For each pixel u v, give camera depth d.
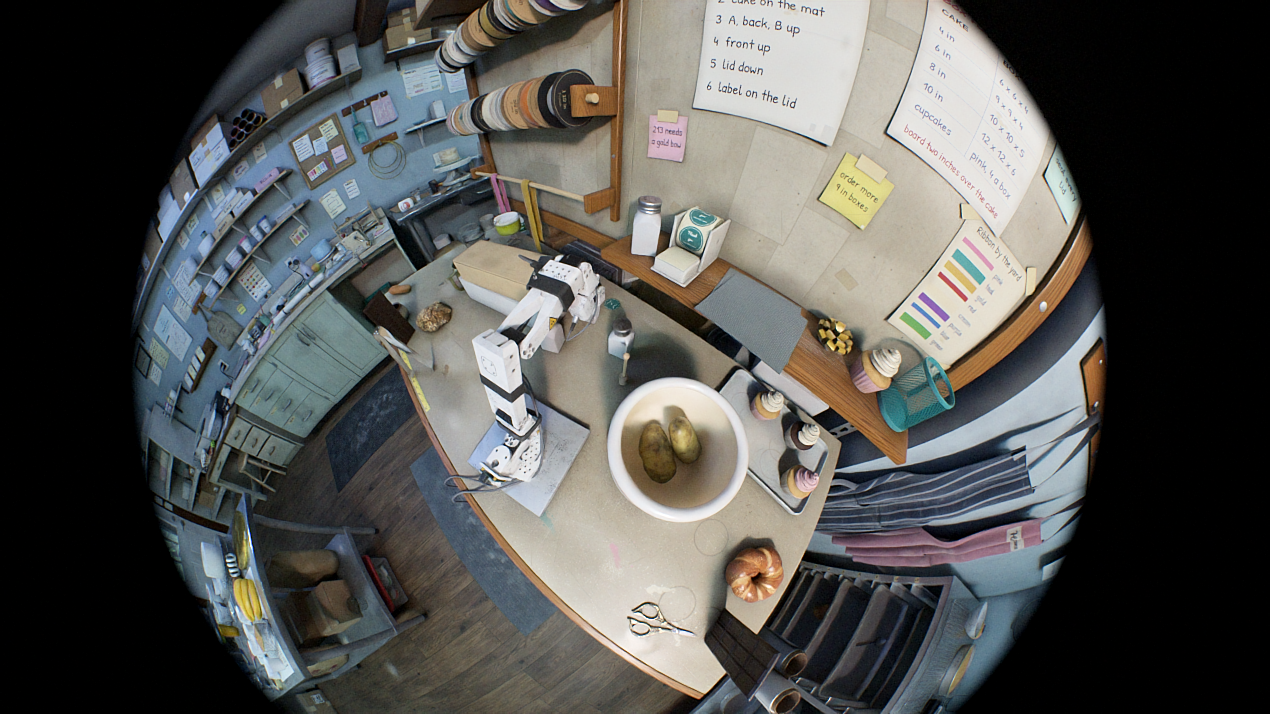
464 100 1.032
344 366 1.123
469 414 0.441
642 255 0.389
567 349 0.539
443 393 0.462
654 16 0.144
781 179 0.242
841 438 0.459
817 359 0.280
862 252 0.219
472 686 0.429
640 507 0.233
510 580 0.841
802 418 0.454
